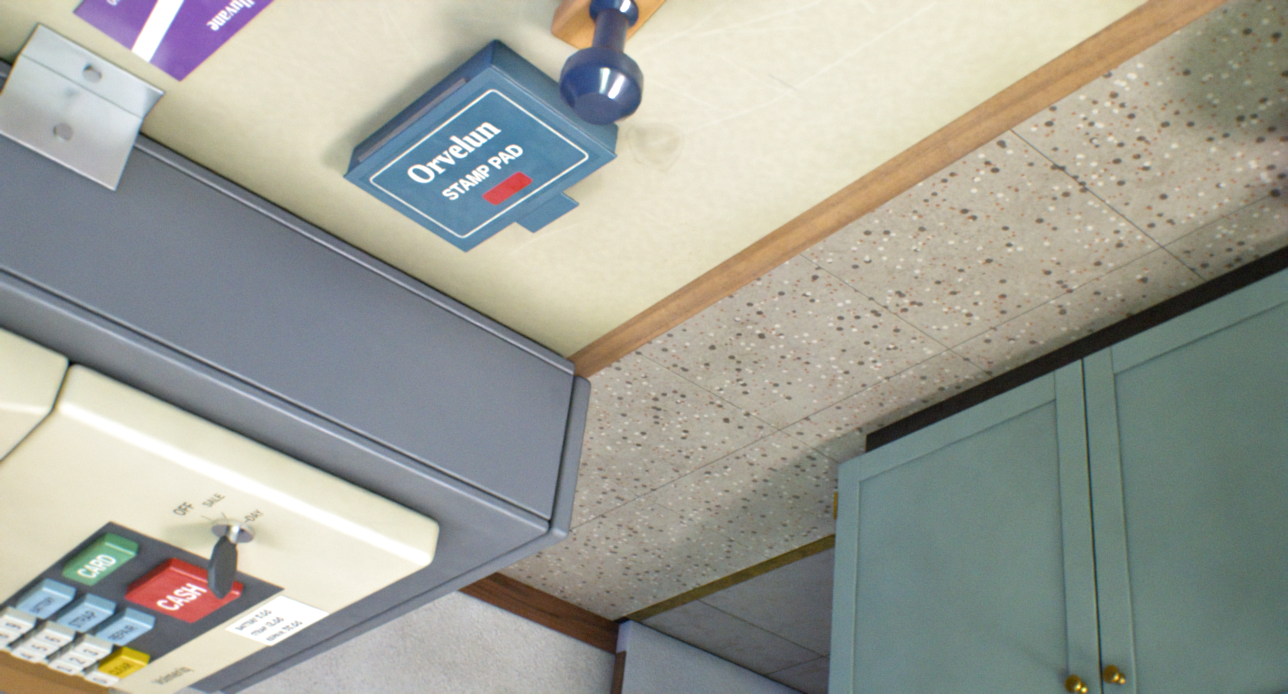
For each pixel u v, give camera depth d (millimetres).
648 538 3092
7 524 753
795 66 612
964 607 2210
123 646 886
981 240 2144
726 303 2348
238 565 763
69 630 868
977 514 2271
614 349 811
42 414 637
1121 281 2188
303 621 818
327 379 699
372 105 661
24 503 728
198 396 672
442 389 742
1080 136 1940
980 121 629
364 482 726
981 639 2156
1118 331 2261
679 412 2647
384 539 724
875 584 2386
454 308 767
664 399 2615
